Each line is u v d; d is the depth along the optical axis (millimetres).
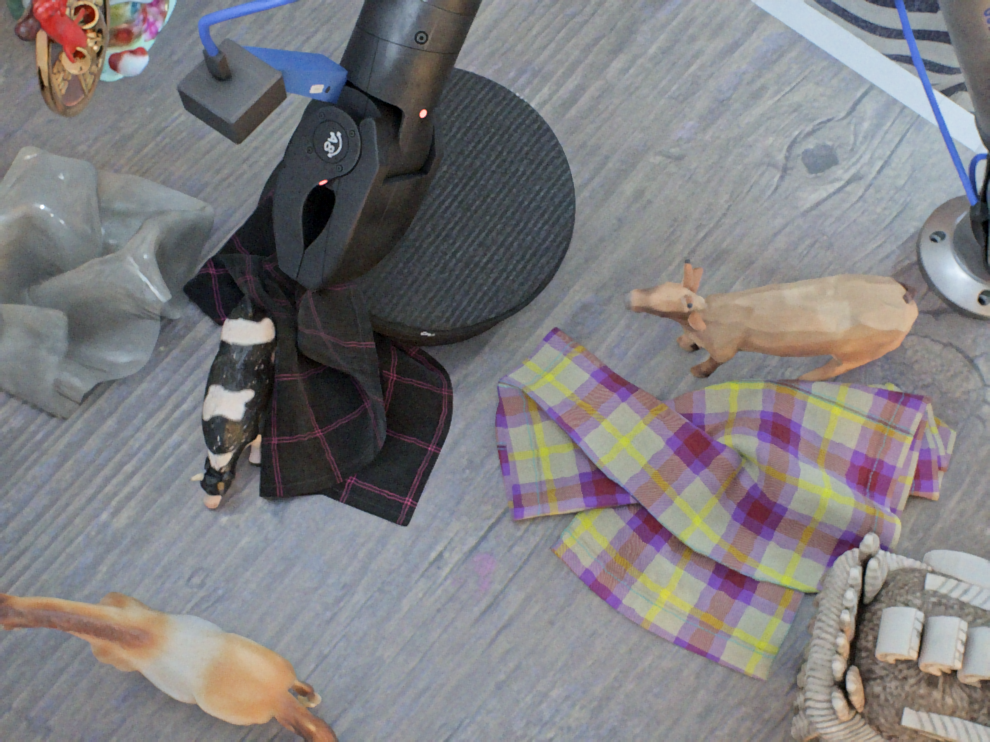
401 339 987
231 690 791
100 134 1056
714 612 943
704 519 951
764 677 929
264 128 1065
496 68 1093
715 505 955
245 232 1018
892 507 972
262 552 946
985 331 1030
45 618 775
